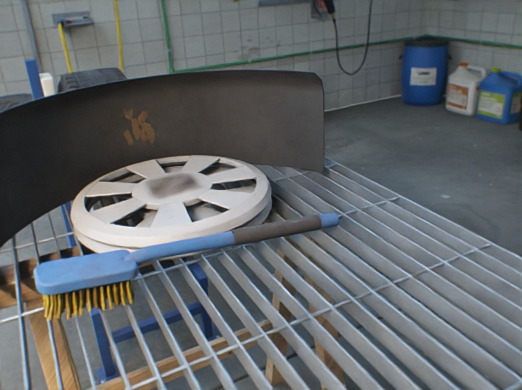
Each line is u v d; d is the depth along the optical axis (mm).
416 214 940
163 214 845
